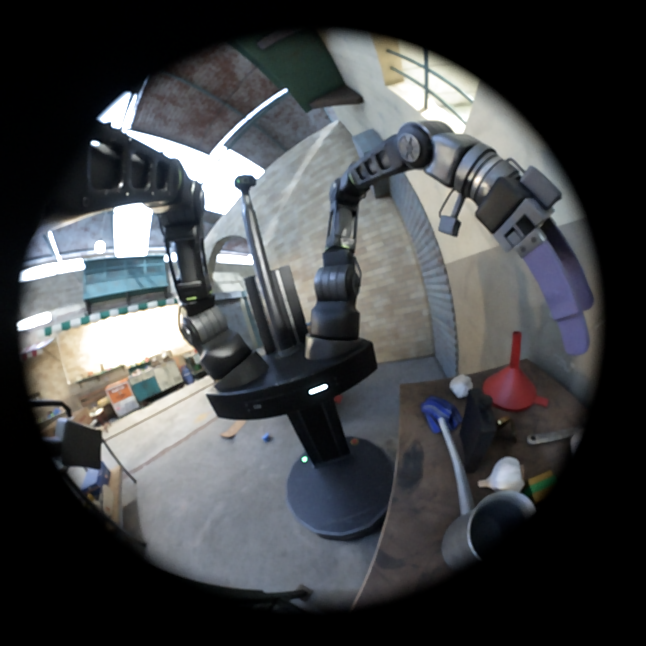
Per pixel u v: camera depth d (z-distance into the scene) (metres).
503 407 0.140
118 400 1.537
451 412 0.210
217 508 0.432
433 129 0.054
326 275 0.357
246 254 6.894
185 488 0.526
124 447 0.725
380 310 1.881
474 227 0.351
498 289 0.322
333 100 0.436
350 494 0.401
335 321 0.335
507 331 0.297
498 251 0.266
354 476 0.491
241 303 6.191
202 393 2.565
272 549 0.219
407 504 0.102
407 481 0.140
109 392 1.398
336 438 0.611
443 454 0.153
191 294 0.267
